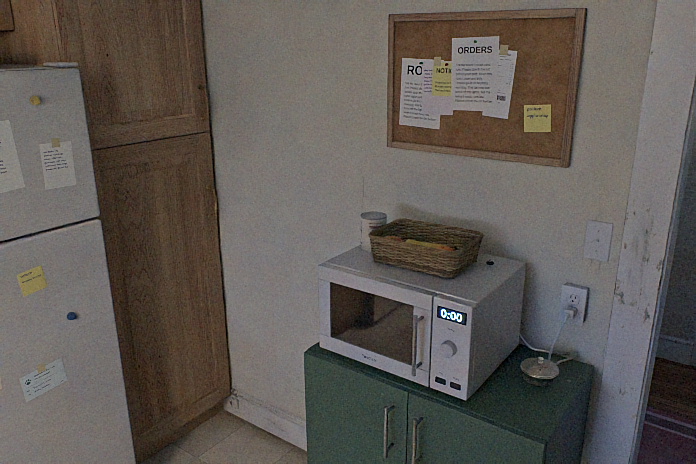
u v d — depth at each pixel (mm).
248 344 2732
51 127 1787
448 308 1512
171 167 2356
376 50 1932
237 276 2652
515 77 1671
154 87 2227
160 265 2399
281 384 2664
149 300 2385
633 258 1605
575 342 1784
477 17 1683
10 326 1794
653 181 1526
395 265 1717
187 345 2595
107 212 2169
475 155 1795
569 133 1615
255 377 2764
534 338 1861
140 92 2183
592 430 1825
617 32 1503
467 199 1875
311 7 2040
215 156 2532
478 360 1571
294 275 2432
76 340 1983
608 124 1572
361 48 1964
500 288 1610
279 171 2331
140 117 2208
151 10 2159
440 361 1571
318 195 2242
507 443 1474
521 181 1755
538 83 1637
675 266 3252
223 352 2786
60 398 1973
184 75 2331
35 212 1793
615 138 1570
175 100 2314
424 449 1642
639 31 1474
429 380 1617
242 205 2511
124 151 2172
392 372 1682
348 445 1823
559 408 1547
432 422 1600
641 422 1784
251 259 2566
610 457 1793
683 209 3157
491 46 1687
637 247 1591
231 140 2448
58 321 1918
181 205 2430
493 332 1628
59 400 1972
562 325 1665
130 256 2275
